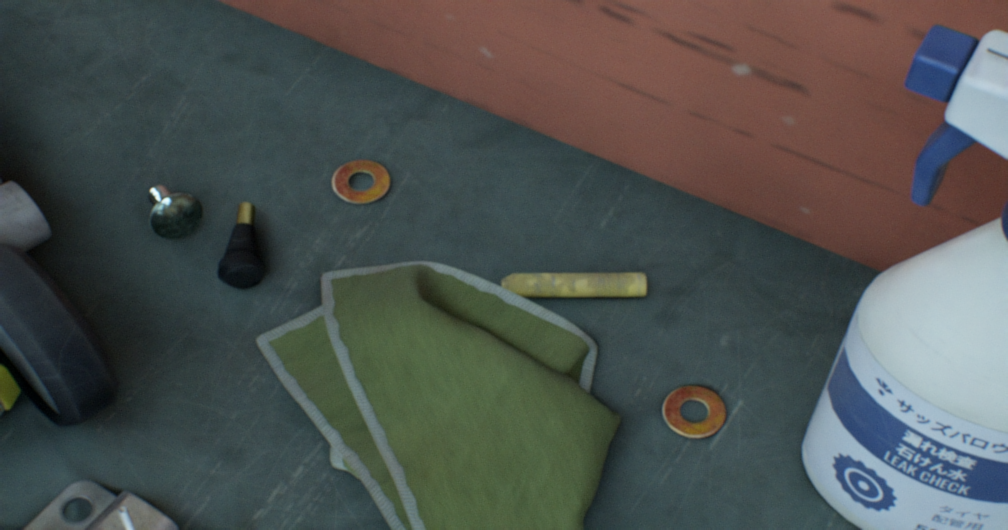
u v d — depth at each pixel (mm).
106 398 642
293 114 770
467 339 674
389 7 746
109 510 629
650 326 706
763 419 681
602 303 712
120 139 759
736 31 648
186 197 716
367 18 761
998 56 461
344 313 696
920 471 593
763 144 694
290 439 672
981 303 523
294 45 794
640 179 751
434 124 768
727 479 665
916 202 515
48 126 763
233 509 654
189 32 798
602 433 659
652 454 671
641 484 663
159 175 748
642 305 712
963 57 465
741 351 700
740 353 699
